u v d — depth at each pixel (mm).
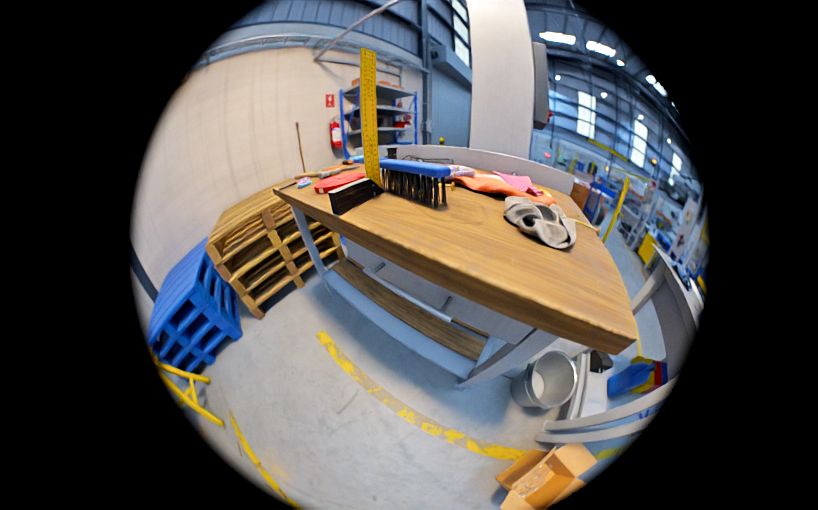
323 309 984
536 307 118
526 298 120
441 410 524
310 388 539
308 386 546
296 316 903
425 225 213
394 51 1644
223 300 674
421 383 648
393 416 496
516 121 541
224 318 515
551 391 435
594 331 83
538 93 396
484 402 533
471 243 181
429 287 297
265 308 896
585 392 279
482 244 180
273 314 873
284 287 1099
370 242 219
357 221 225
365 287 866
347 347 788
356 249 397
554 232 182
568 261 151
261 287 901
